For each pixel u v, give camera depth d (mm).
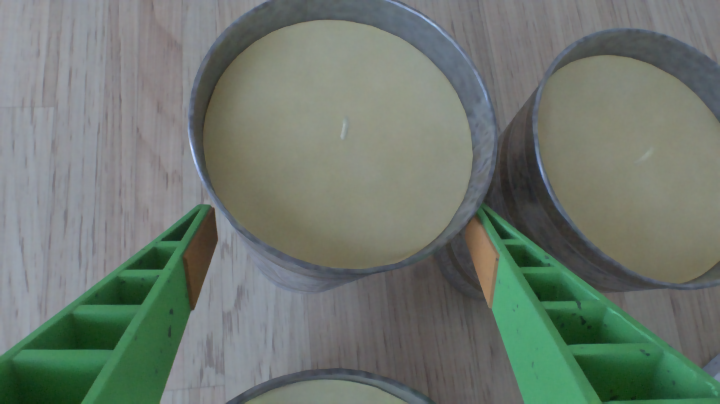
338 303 281
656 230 176
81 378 98
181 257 133
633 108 189
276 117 165
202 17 315
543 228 172
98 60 297
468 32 344
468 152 172
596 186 177
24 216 266
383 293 286
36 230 265
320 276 164
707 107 194
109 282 121
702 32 380
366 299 284
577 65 190
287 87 168
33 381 98
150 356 111
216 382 260
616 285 173
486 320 292
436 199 166
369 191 163
